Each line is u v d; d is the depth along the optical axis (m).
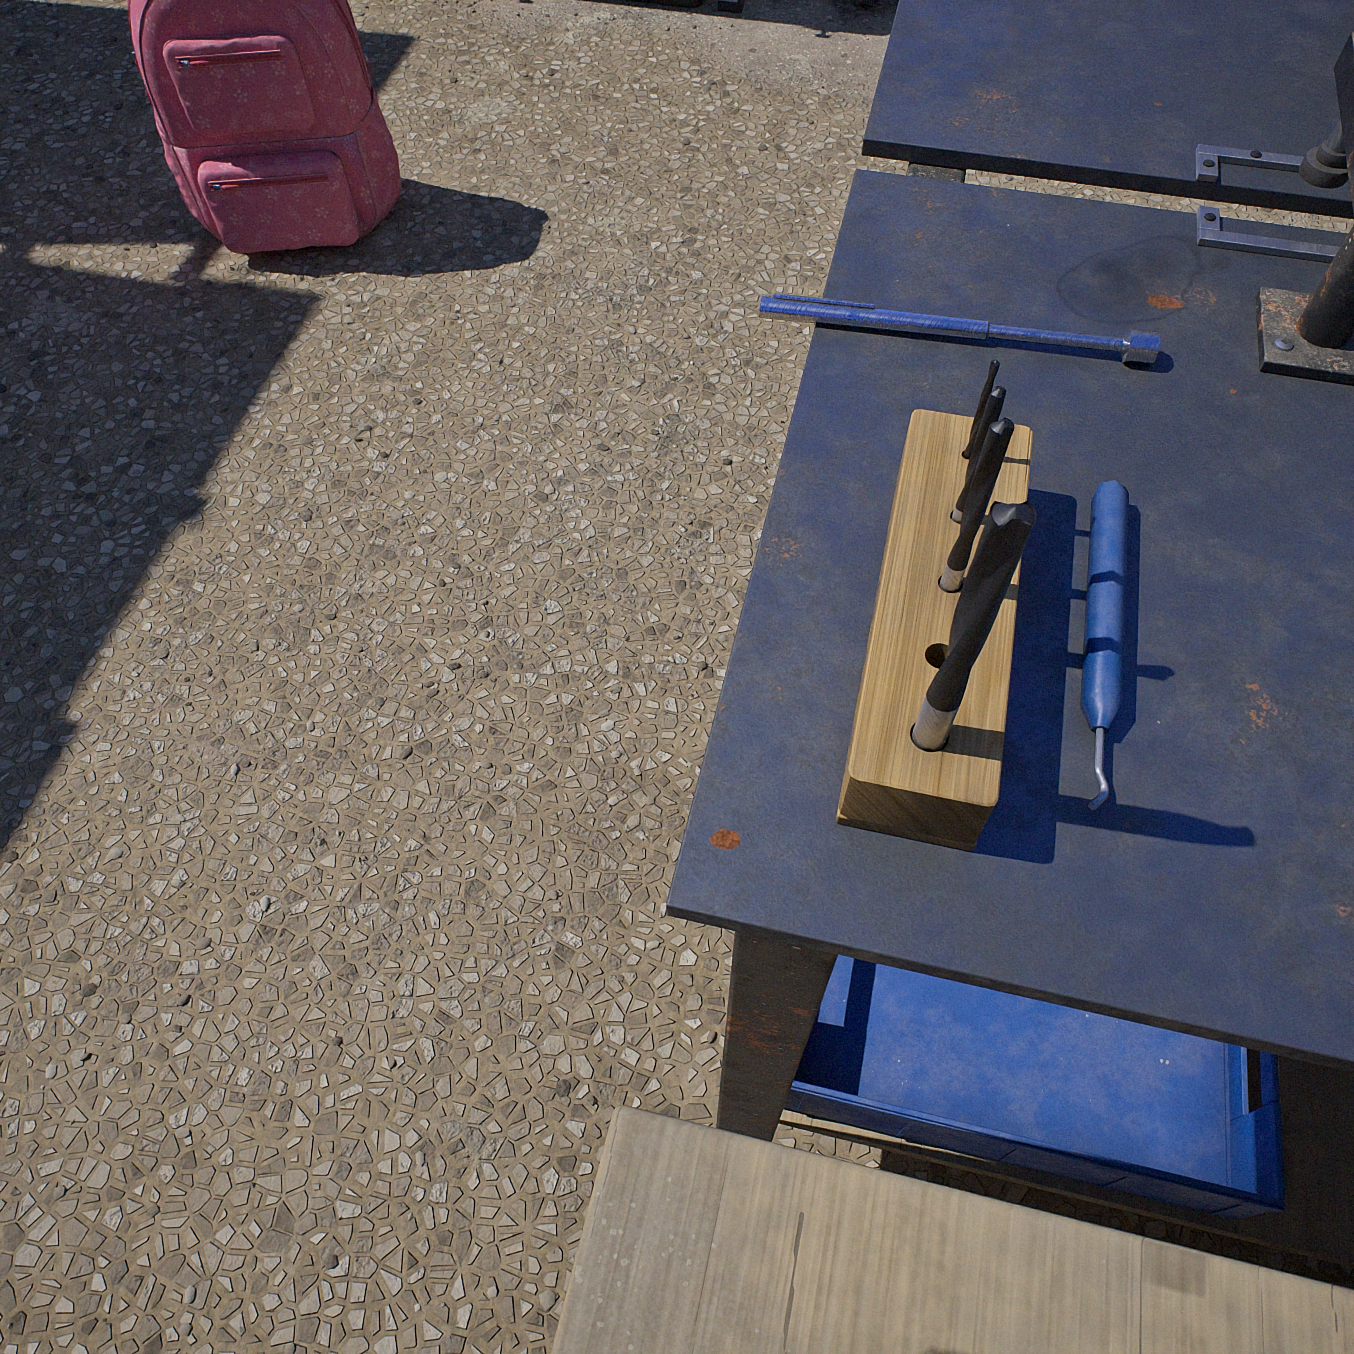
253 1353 1.017
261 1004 1.188
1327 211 0.537
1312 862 0.350
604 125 2.056
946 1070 0.894
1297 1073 0.901
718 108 2.081
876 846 0.355
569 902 1.246
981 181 1.951
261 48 1.577
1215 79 0.587
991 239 0.517
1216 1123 0.870
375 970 1.207
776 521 0.427
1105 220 0.524
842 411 0.459
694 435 1.630
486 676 1.409
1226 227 0.520
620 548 1.518
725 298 1.792
